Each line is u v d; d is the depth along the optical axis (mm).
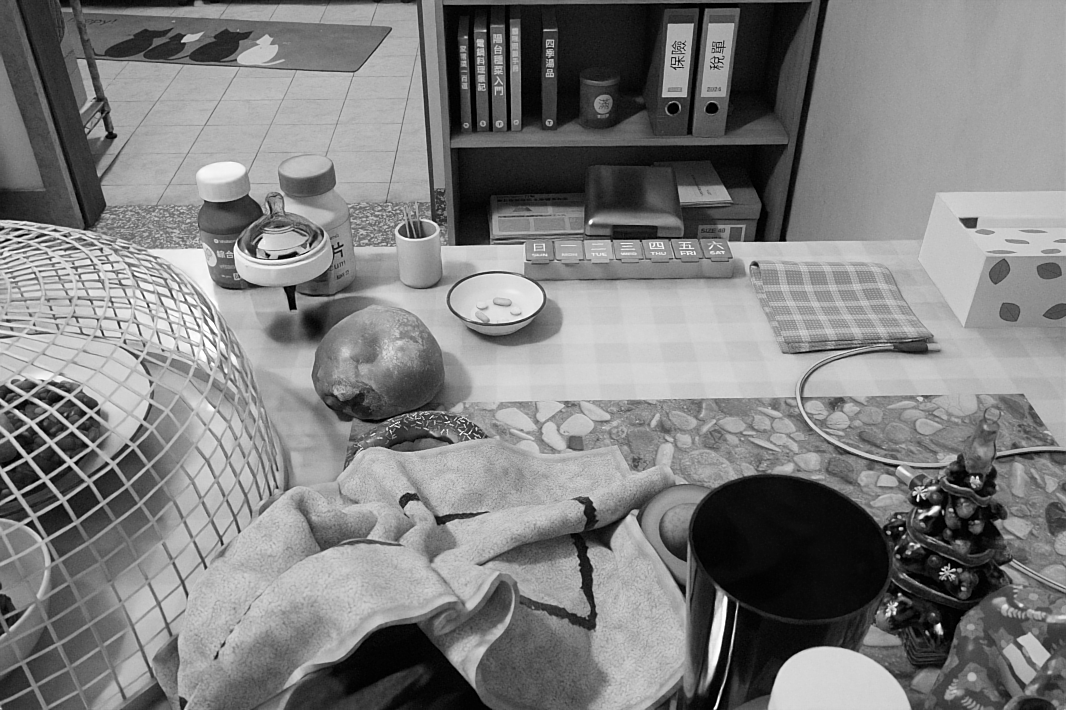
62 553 625
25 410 701
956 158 1394
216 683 480
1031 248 798
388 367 707
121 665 557
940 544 515
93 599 596
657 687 521
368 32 3745
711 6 2005
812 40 1969
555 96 2079
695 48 2053
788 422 726
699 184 2285
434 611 464
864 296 856
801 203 2140
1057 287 808
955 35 1392
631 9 2195
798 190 2161
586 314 846
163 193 2674
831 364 788
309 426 726
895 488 670
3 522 569
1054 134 1143
